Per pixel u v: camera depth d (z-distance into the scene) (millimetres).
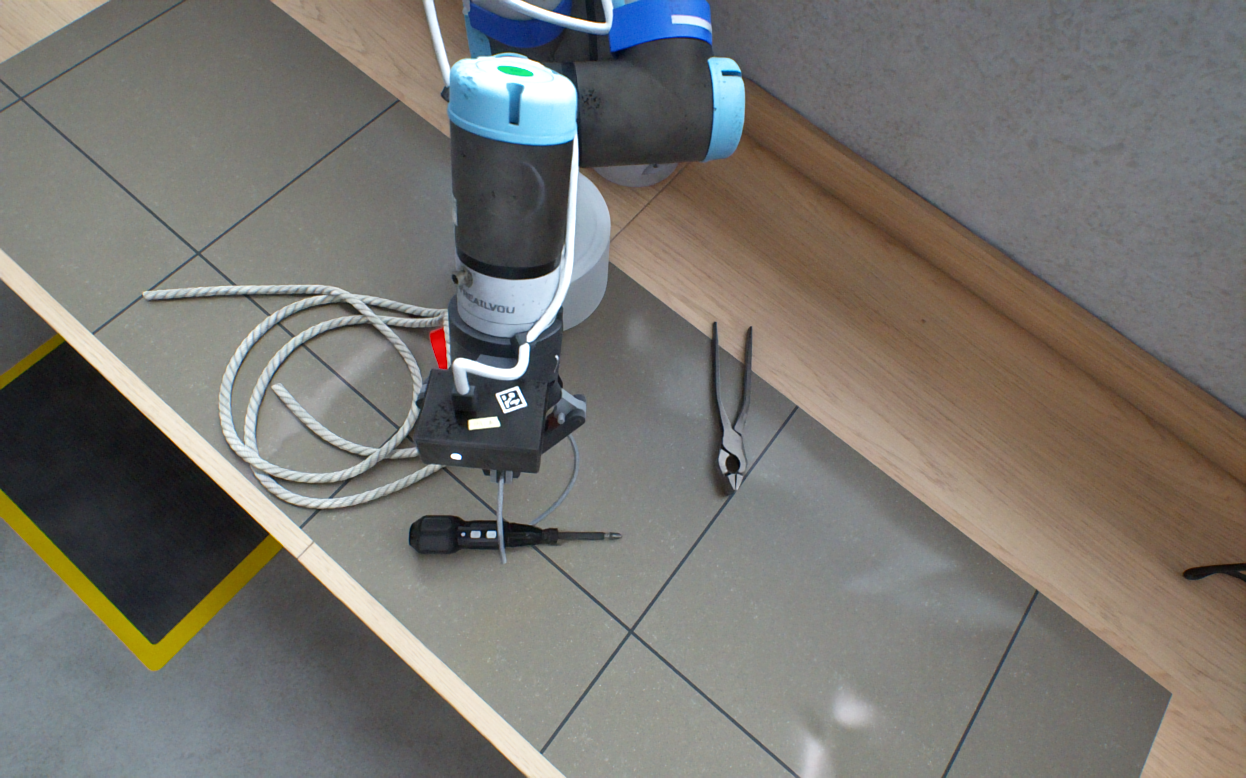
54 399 1385
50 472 1333
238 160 634
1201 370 573
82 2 682
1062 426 623
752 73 656
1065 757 518
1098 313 600
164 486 1346
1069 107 473
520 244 284
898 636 538
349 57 692
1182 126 434
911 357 633
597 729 492
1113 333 595
